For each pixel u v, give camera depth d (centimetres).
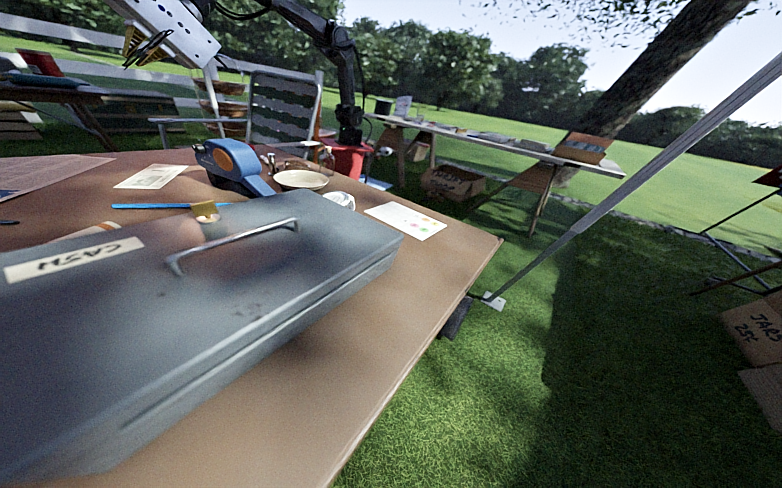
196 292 17.5
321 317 25.5
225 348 14.8
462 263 38.3
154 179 46.8
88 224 32.6
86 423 10.6
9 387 11.3
